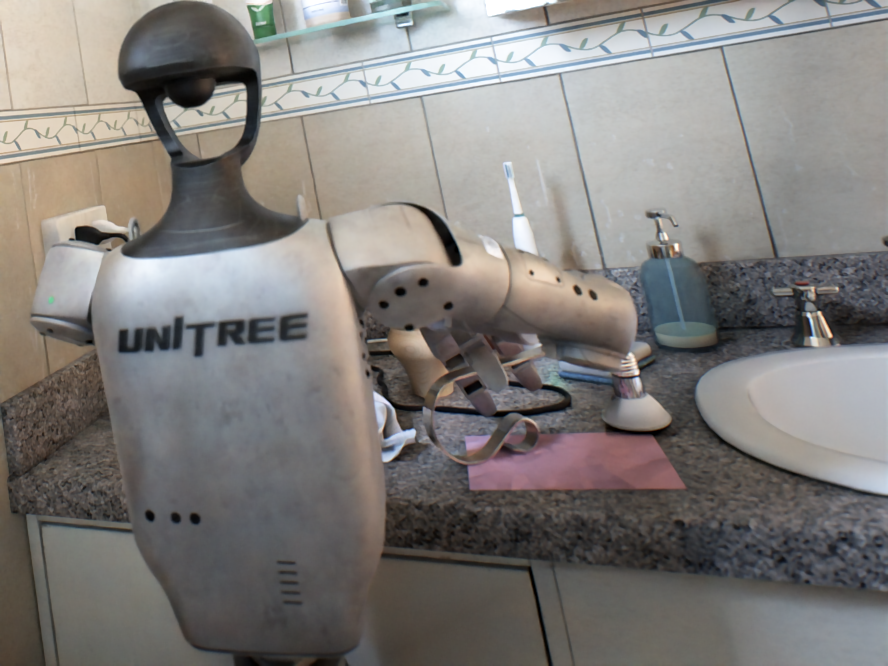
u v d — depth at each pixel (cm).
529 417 88.7
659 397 88.3
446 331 76.2
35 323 67.9
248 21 142.8
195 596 58.1
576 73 117.8
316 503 55.5
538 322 60.5
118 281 62.0
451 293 57.9
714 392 84.7
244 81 68.0
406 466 81.8
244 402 57.1
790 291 97.3
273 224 60.4
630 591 67.5
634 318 63.0
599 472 74.0
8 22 115.4
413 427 91.2
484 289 59.0
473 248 60.1
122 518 88.4
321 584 55.3
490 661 72.3
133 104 143.0
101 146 130.5
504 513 70.4
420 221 61.1
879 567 58.4
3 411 97.2
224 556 57.4
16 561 94.7
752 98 107.7
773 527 61.6
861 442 86.5
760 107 107.3
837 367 88.4
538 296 60.2
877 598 60.1
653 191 112.6
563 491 71.8
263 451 56.6
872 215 101.3
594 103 116.5
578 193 117.0
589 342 62.4
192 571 58.1
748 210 107.4
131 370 60.2
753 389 86.2
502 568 72.3
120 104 138.8
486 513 71.0
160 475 59.1
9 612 92.1
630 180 114.0
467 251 59.6
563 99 118.5
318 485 55.5
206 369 58.1
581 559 67.4
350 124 133.4
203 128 146.0
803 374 88.7
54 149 118.7
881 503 62.2
